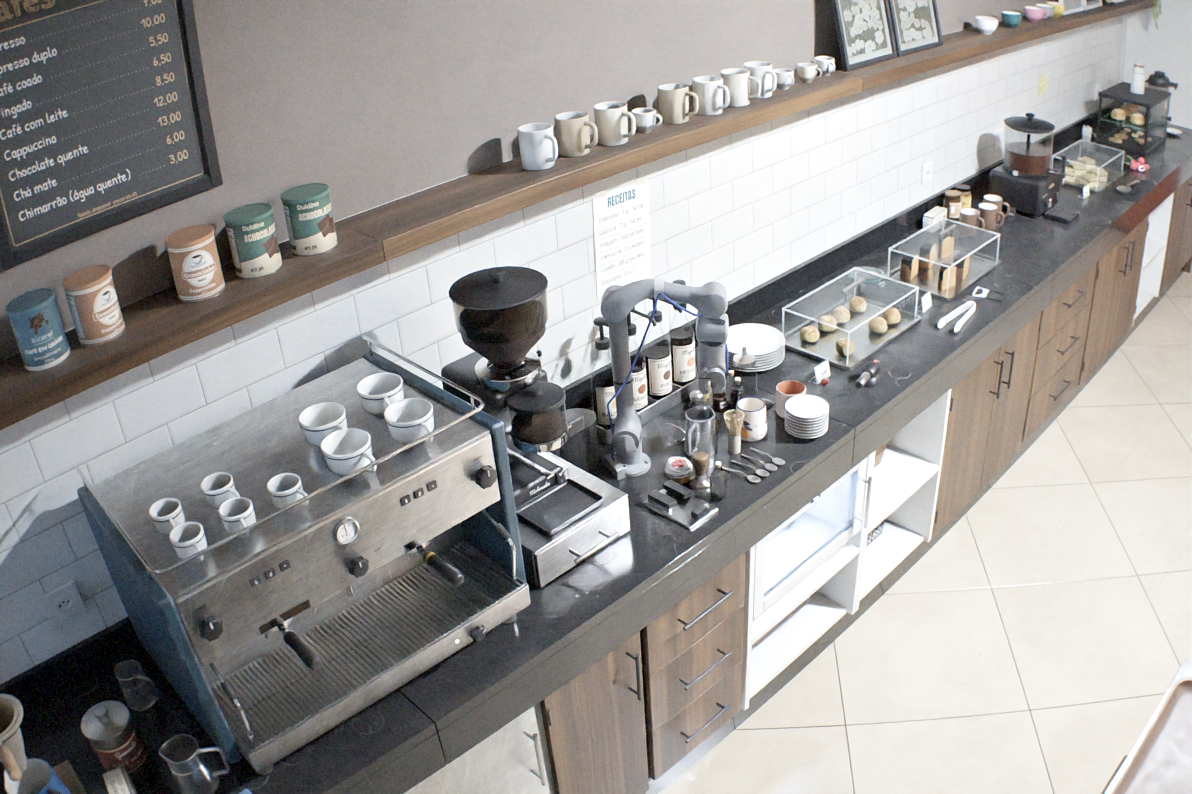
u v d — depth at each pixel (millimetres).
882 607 3342
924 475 3236
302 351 2158
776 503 2491
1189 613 3091
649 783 2675
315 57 1942
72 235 1674
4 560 1761
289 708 1742
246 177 1926
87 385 1614
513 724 2088
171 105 1746
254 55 1843
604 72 2514
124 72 1652
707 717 2690
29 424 1734
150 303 1813
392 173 2175
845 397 2802
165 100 1733
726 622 2578
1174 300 5227
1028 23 3954
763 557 2604
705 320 2339
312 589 1711
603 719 2323
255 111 1889
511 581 2083
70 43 1553
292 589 1679
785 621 3111
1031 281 3398
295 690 1847
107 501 1758
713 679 2636
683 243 2947
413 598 2009
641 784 2565
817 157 3294
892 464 3306
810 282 3451
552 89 2415
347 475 1704
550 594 2174
